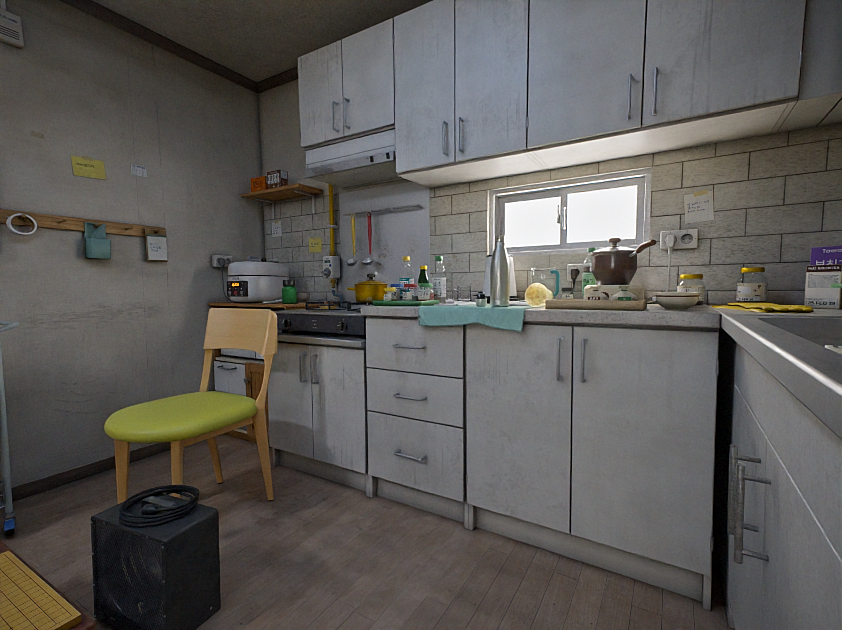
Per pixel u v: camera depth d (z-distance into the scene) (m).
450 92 1.763
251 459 2.260
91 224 2.054
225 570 1.382
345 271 2.547
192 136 2.481
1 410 1.565
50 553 1.496
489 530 1.577
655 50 1.376
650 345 1.212
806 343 0.566
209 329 1.931
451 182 2.086
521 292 1.971
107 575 1.190
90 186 2.066
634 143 1.549
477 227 2.078
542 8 1.551
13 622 0.859
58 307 1.974
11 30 1.799
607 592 1.269
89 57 2.055
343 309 2.166
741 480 0.697
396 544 1.504
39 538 1.587
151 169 2.296
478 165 1.798
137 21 2.176
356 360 1.801
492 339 1.466
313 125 2.180
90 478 2.071
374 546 1.494
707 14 1.302
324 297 2.655
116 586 1.196
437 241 2.201
